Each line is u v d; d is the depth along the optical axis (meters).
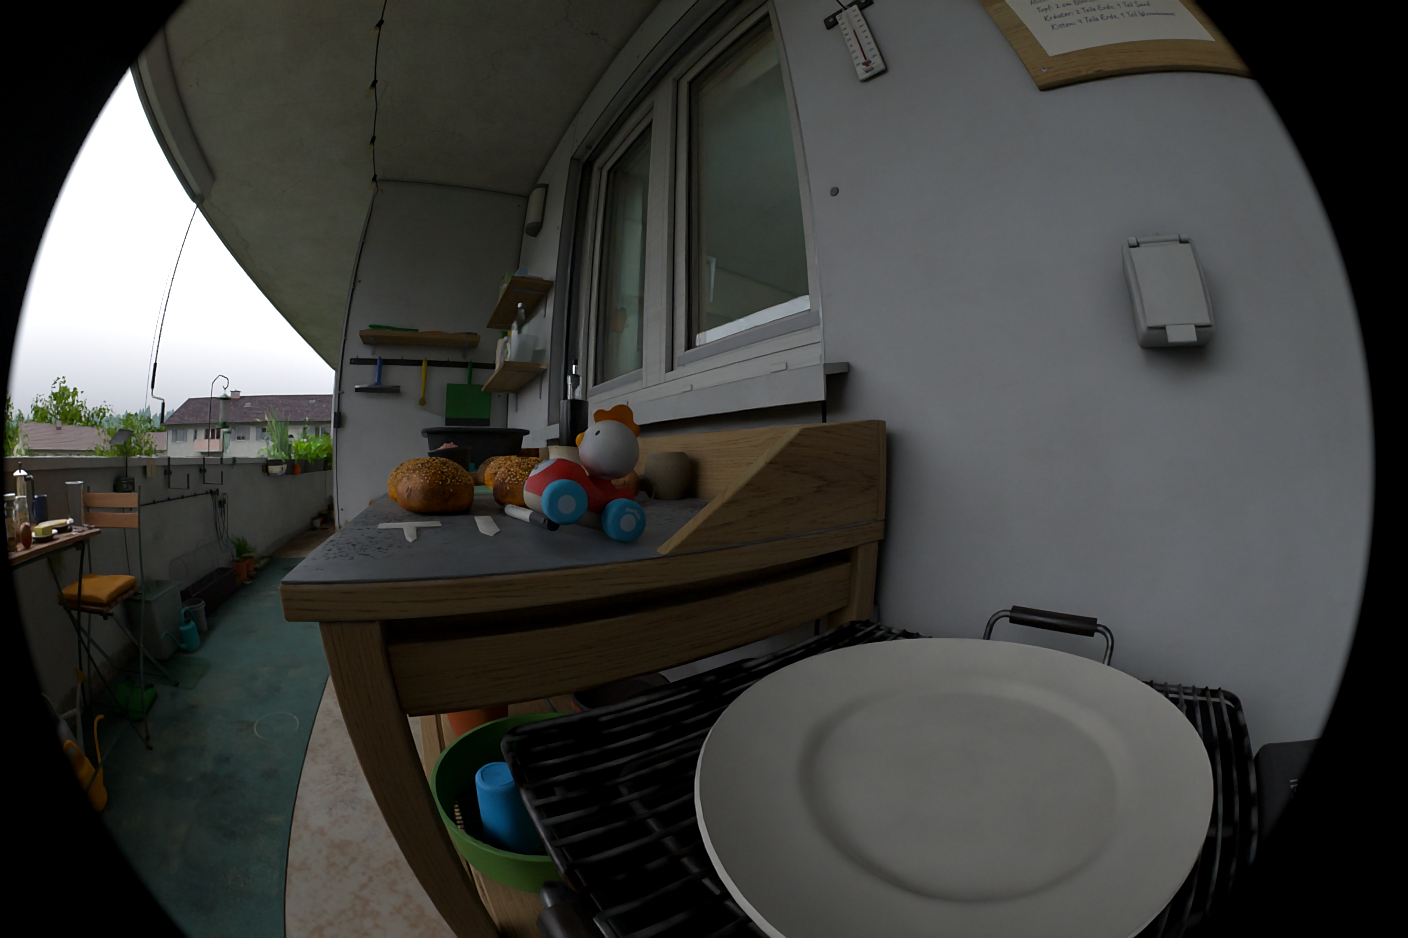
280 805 0.497
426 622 0.220
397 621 0.209
